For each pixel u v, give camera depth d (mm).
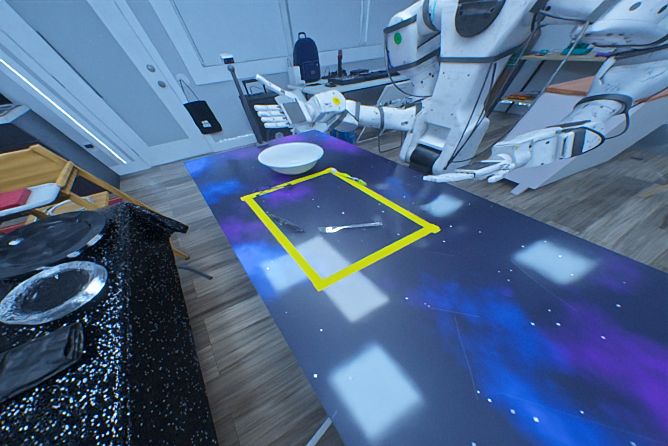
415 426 286
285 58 2266
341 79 2057
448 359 339
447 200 634
